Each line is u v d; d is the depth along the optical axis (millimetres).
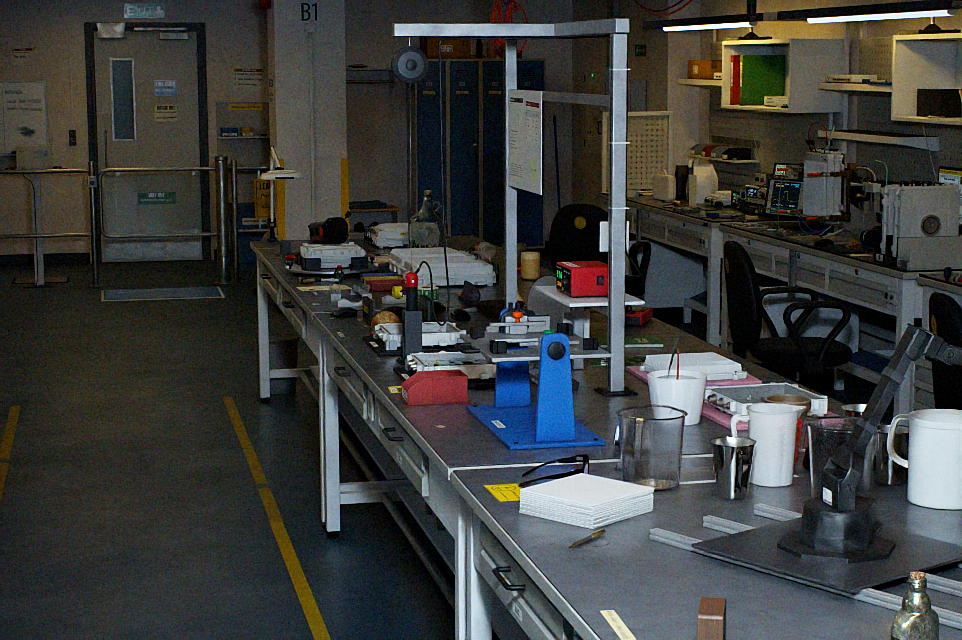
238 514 7016
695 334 11589
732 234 9984
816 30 10883
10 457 8043
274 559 6380
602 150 12504
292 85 12378
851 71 10401
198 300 13324
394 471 6919
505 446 4295
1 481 7579
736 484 3752
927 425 3666
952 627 2914
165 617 5718
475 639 4039
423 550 5886
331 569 6252
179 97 15741
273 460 7965
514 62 6088
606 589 3130
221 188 14212
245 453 8106
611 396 4930
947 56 9038
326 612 5764
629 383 5128
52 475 7690
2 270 15291
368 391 5447
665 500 3762
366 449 7377
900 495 3798
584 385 5098
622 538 3464
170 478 7627
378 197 16262
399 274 7772
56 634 5551
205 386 9789
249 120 15896
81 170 13991
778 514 3592
